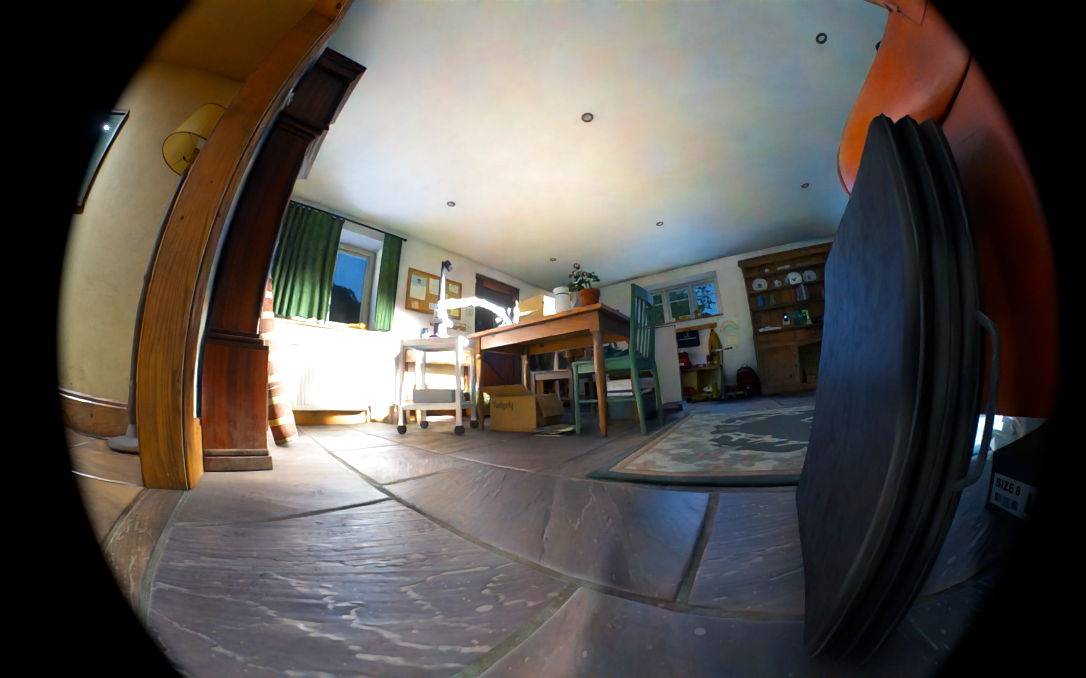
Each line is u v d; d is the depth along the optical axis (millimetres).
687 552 375
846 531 156
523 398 1969
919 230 110
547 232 3463
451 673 169
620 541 440
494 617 261
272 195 817
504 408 2040
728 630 197
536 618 264
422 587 306
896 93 124
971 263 79
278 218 849
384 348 2841
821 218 2873
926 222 107
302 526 405
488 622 251
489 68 1369
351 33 899
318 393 2128
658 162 2285
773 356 3332
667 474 756
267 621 150
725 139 1933
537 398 1928
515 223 3217
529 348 2704
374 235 2841
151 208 525
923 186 103
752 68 1243
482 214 2983
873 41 627
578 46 1258
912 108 114
